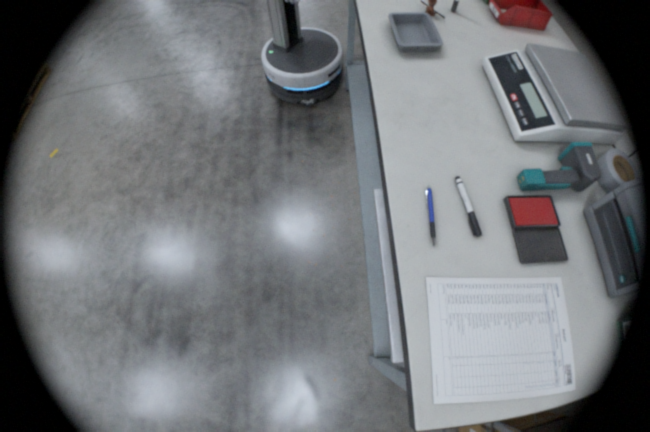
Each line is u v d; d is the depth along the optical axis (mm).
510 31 799
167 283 1437
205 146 1771
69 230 1579
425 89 698
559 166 599
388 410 1182
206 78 2023
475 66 730
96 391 1227
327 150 1723
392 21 762
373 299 1161
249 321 1353
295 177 1657
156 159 1750
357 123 1518
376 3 860
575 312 476
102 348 1311
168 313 1377
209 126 1835
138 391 1233
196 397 1224
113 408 1198
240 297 1399
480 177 594
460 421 421
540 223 533
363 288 1395
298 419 1181
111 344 1320
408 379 464
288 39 1715
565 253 515
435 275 517
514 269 514
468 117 659
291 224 1542
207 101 1927
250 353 1296
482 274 514
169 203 1621
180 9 2460
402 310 499
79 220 1603
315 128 1792
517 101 627
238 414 1194
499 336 470
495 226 549
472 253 530
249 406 1206
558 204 563
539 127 586
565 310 478
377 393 1212
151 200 1634
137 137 1833
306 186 1631
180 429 1168
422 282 513
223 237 1526
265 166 1694
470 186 586
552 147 620
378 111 673
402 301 504
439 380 447
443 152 621
